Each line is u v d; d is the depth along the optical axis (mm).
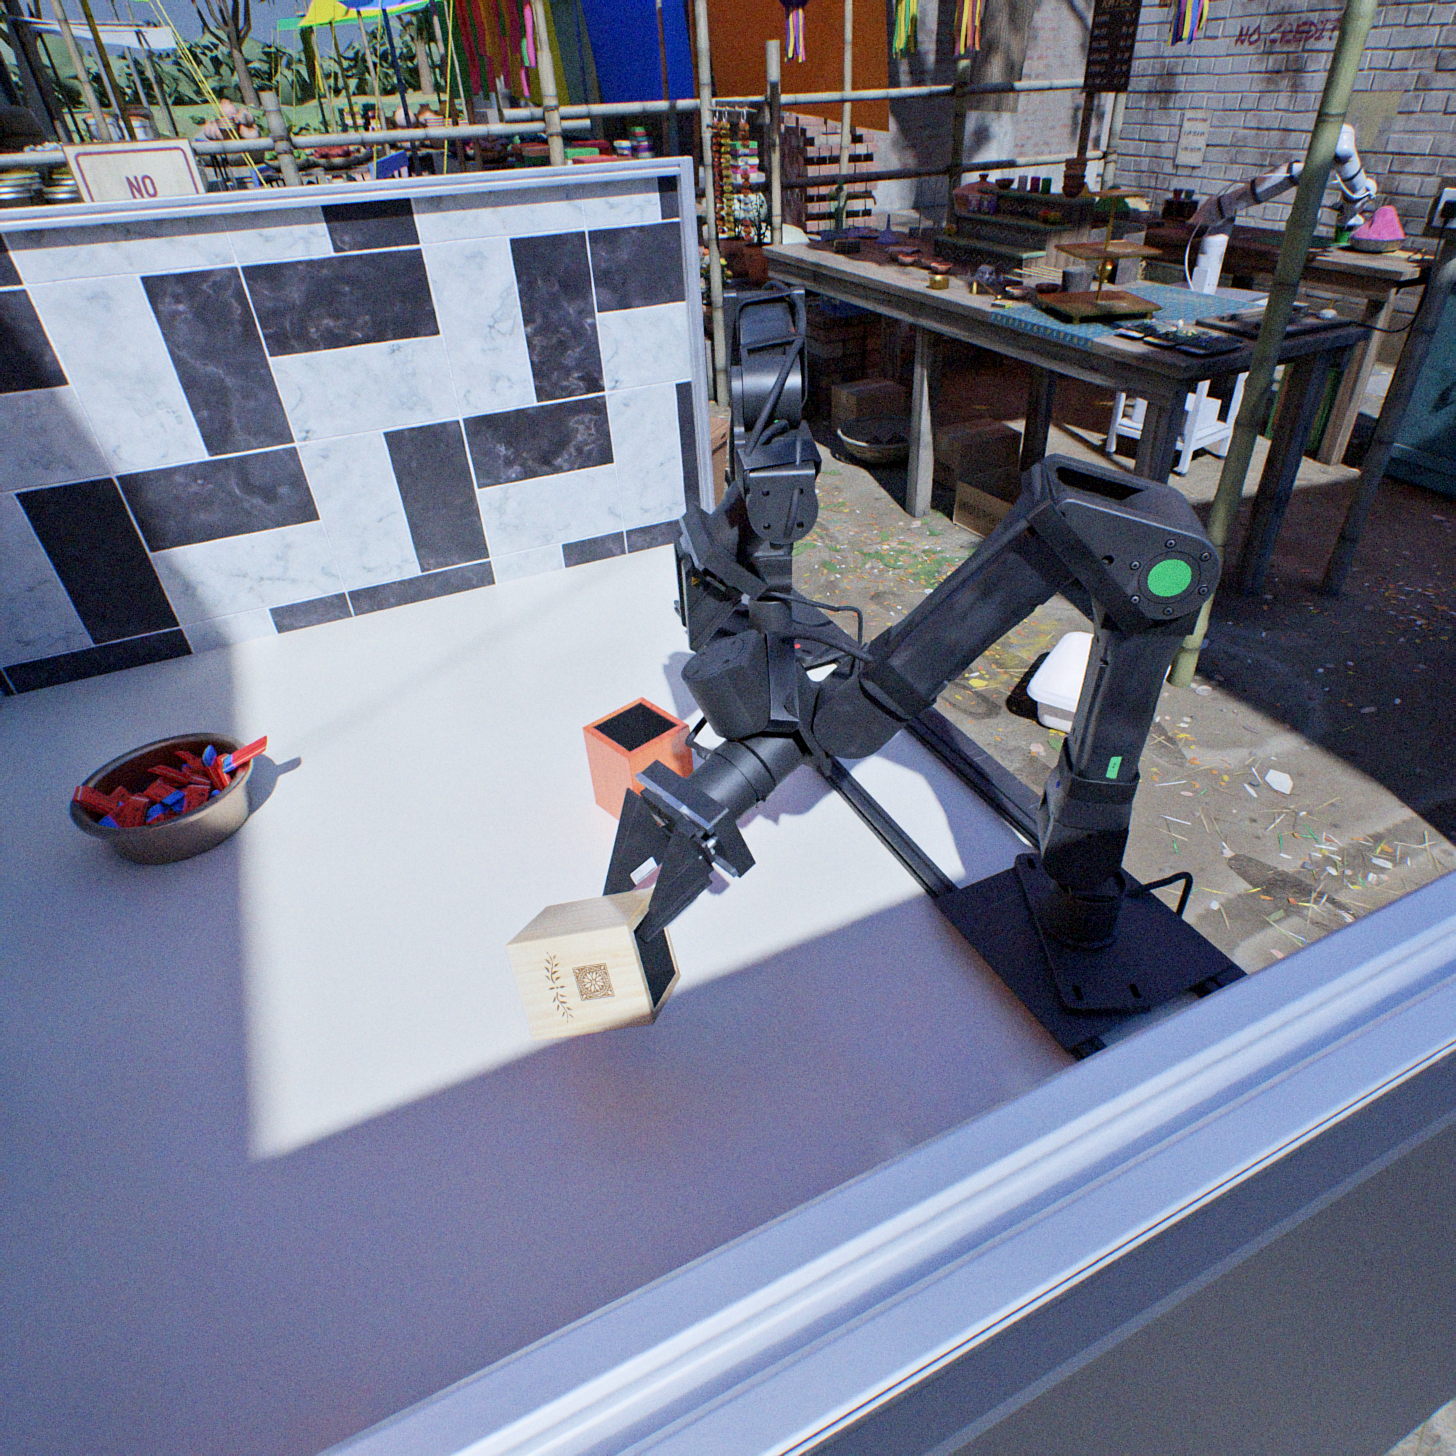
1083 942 814
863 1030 799
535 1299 633
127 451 1209
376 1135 736
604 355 1414
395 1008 836
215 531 1303
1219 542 2336
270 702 1259
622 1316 92
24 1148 737
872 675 684
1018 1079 756
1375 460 2721
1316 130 1843
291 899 952
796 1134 724
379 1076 779
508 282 1303
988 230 3448
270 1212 688
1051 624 2905
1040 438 3684
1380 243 3649
